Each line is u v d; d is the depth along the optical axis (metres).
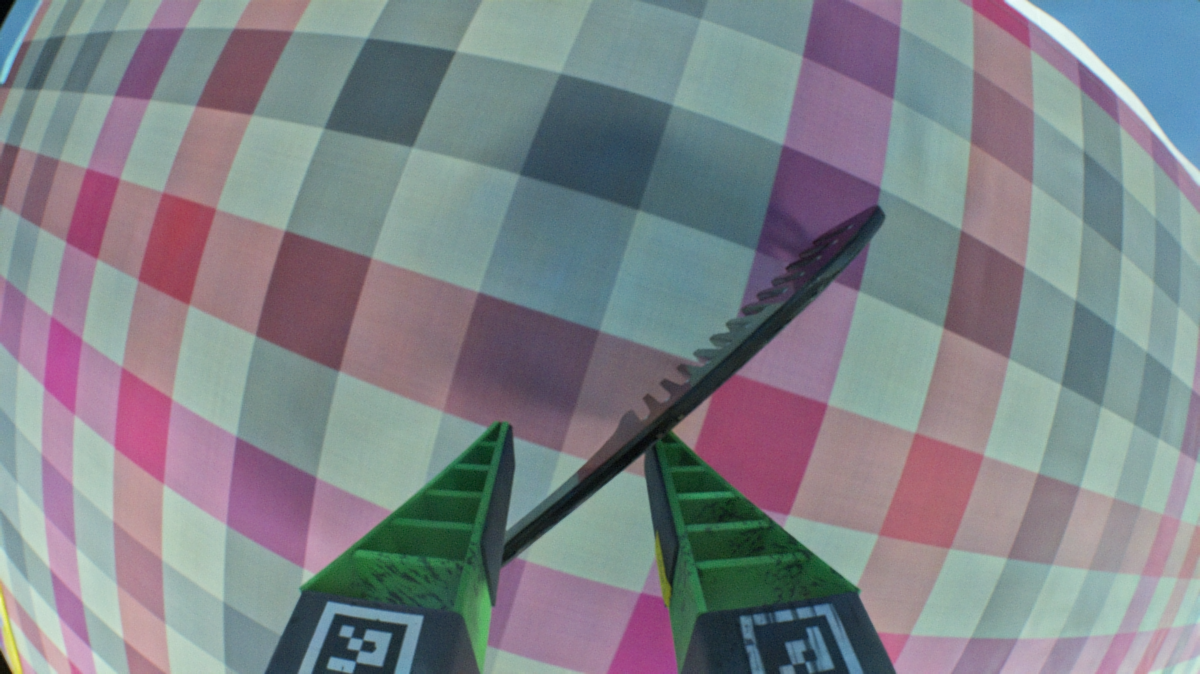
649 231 0.160
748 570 0.088
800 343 0.161
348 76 0.158
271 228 0.157
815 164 0.161
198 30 0.156
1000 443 0.162
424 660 0.064
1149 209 0.165
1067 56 0.164
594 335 0.159
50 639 0.152
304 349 0.158
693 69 0.160
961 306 0.162
